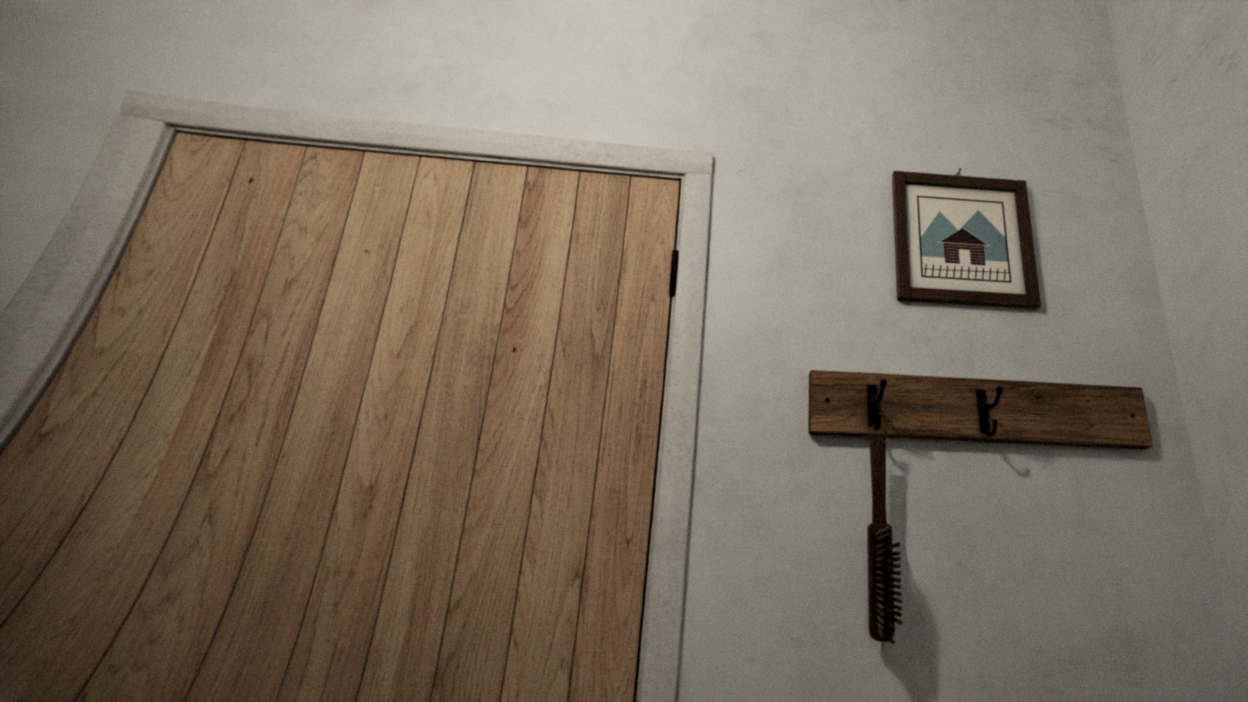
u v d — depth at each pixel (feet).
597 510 3.827
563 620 3.617
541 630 3.588
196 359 3.828
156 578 3.472
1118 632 3.988
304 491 3.667
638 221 4.488
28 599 3.423
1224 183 4.319
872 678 3.719
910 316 4.515
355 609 3.511
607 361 4.130
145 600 3.441
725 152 4.763
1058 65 5.471
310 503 3.651
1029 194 4.996
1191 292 4.543
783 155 4.822
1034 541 4.104
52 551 3.485
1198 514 4.309
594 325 4.198
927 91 5.202
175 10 4.543
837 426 4.091
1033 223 4.912
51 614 3.408
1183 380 4.568
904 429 4.144
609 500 3.854
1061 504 4.207
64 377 3.735
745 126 4.862
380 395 3.886
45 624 3.396
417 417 3.871
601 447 3.949
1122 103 5.422
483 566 3.655
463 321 4.097
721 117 4.860
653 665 3.559
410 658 3.469
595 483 3.879
